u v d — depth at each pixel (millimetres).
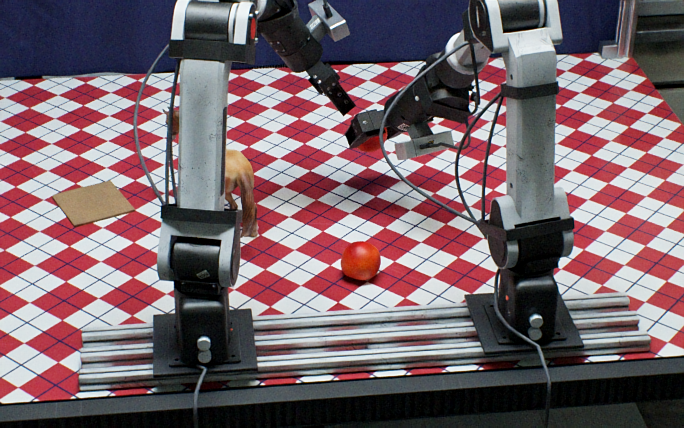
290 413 1651
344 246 1940
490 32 1582
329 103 2345
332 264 1898
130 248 1933
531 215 1645
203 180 1593
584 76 2445
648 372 1691
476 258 1913
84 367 1685
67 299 1821
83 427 1624
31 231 1973
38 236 1961
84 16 2388
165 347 1684
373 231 1976
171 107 1658
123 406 1629
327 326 1755
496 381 1674
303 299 1823
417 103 1877
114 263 1899
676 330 1764
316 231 1975
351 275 1848
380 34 2471
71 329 1761
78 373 1680
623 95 2376
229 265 1599
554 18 1601
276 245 1942
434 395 1665
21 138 2227
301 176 2118
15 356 1710
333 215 2015
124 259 1908
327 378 1673
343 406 1659
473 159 2169
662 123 2282
